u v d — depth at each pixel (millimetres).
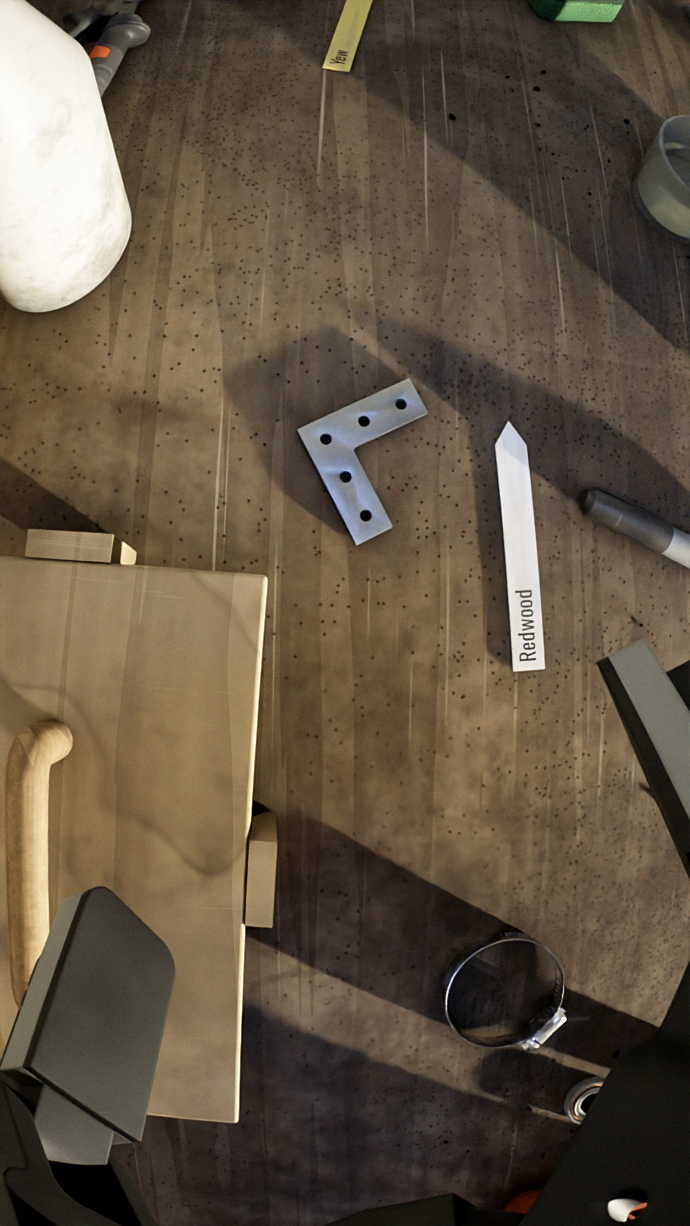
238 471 359
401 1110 356
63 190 262
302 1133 350
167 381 357
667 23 401
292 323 364
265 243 364
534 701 369
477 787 365
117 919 113
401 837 361
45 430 350
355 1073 354
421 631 365
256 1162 347
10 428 349
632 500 378
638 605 377
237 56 367
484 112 380
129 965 109
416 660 364
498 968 363
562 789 369
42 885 250
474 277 374
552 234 380
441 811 363
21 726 289
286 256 365
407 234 372
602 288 382
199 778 296
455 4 383
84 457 352
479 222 376
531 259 378
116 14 350
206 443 358
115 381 355
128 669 294
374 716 362
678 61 399
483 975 363
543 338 377
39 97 209
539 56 386
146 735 294
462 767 365
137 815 293
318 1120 351
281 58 369
